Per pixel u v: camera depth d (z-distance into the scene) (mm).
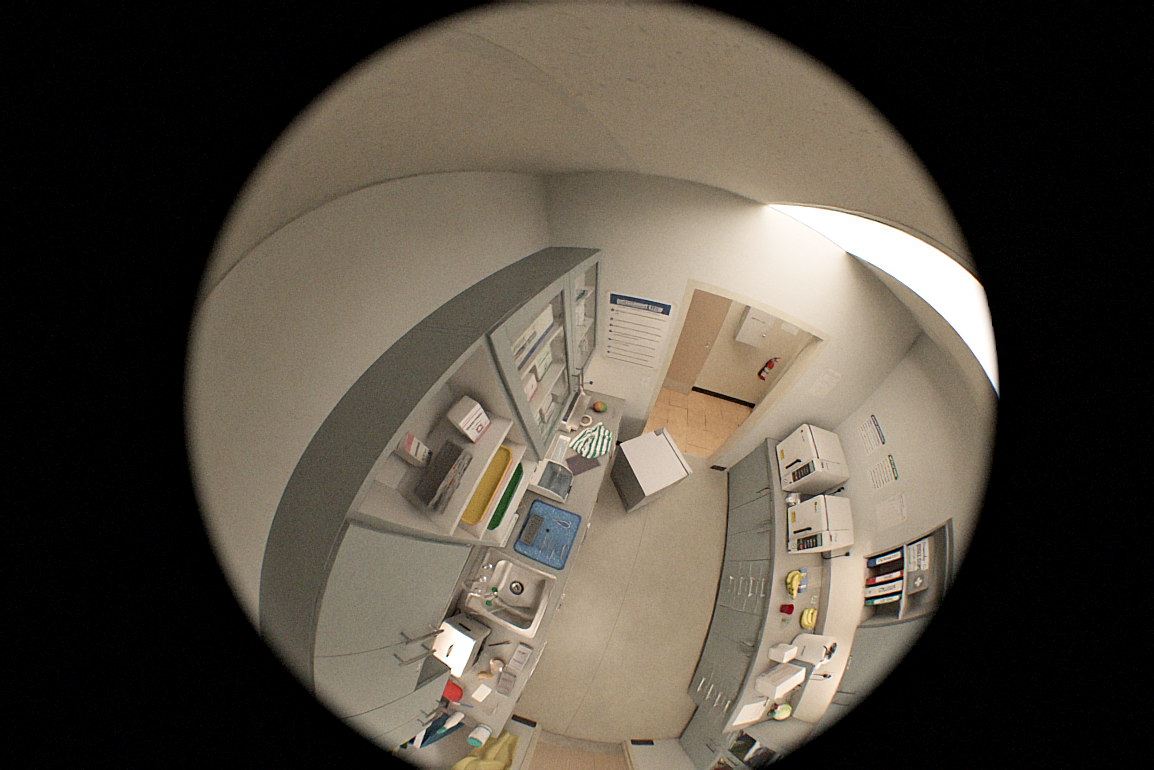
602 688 795
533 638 728
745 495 1722
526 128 193
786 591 737
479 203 515
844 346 754
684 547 1791
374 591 160
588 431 1656
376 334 377
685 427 2785
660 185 660
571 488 1403
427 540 335
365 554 168
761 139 103
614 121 180
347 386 322
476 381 577
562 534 1191
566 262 804
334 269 199
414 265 415
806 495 1207
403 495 482
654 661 986
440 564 360
